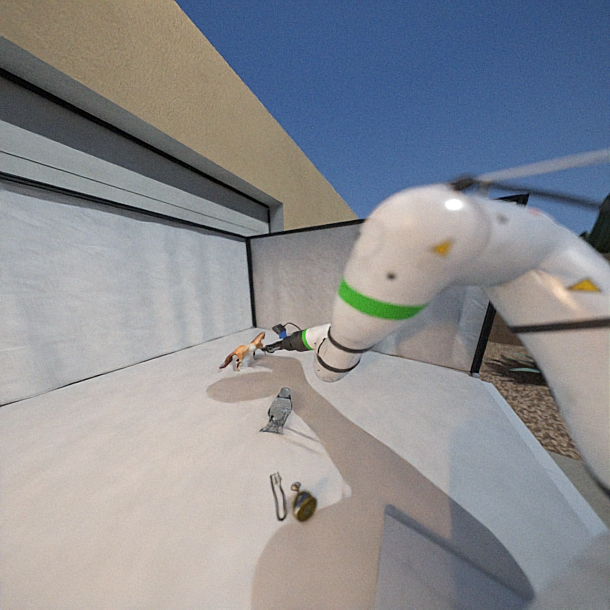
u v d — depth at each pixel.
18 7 0.387
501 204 0.142
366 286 0.183
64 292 0.548
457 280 0.169
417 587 0.198
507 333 2.740
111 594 0.197
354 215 2.558
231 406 0.486
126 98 0.538
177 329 0.830
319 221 1.682
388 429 0.417
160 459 0.343
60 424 0.421
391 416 0.457
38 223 0.494
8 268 0.462
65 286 0.548
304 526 0.253
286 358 0.777
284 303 1.081
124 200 0.654
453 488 0.301
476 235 0.129
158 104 0.602
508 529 0.252
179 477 0.313
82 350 0.594
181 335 0.850
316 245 0.892
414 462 0.343
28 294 0.492
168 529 0.248
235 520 0.258
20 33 0.392
